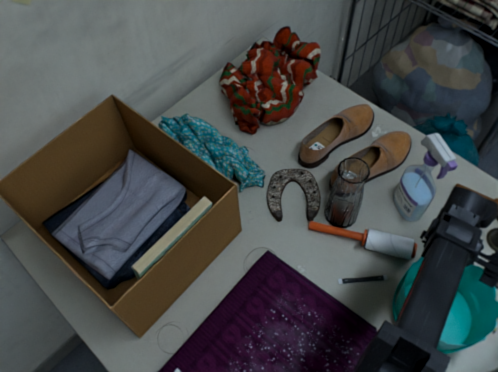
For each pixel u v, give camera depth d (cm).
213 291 105.1
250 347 96.8
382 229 111.2
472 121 195.5
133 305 88.1
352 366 93.8
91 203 113.4
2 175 107.5
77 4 95.6
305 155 117.3
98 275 104.3
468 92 180.2
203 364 95.5
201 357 96.2
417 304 58.2
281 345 96.7
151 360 97.9
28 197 106.6
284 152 124.7
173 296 101.6
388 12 219.6
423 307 58.0
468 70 174.3
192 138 120.1
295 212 114.8
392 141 119.6
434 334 55.4
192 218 87.6
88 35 102.3
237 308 101.2
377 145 115.5
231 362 95.4
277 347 96.5
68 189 115.7
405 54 188.4
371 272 105.6
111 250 104.1
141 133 113.8
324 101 133.5
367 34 216.6
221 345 97.3
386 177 118.8
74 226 110.2
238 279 106.3
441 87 181.4
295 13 159.6
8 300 136.3
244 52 145.9
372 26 215.4
